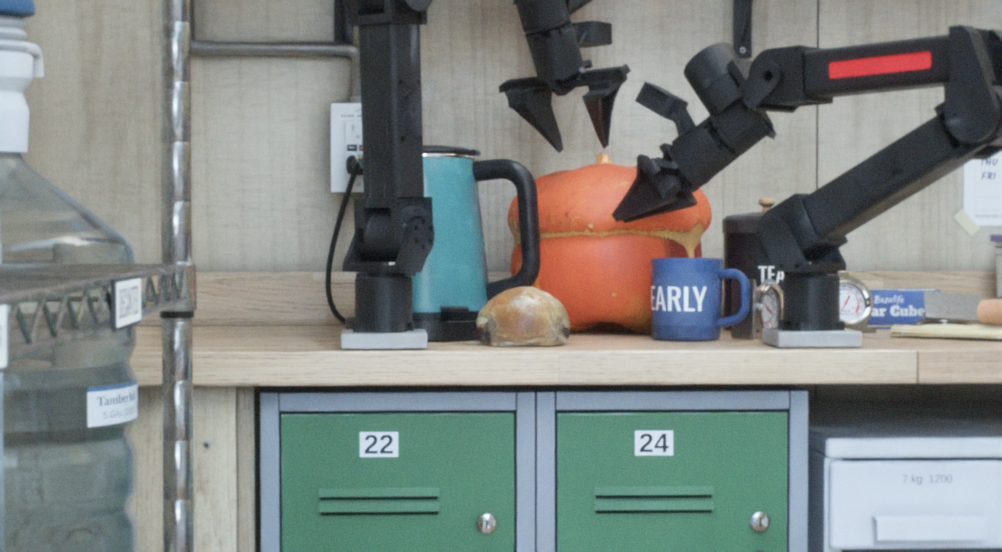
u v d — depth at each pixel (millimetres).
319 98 2643
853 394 2689
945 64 2046
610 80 2364
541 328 2173
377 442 2138
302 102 2642
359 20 2151
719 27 2662
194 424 2134
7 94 1904
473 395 2141
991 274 2671
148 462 2134
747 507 2158
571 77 2401
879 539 2170
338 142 2595
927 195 2682
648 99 2279
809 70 2157
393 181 2145
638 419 2149
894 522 2170
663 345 2209
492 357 2115
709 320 2278
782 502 2159
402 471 2141
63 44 2626
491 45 2650
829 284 2169
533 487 2147
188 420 1700
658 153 2665
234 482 2138
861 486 2194
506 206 2659
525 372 2117
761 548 2160
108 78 2631
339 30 2634
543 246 2401
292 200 2647
